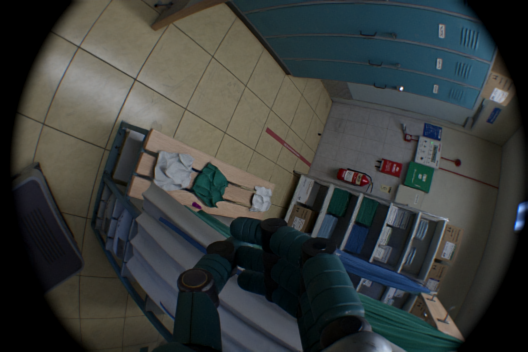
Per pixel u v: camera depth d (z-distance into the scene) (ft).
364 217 7.843
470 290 5.364
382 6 2.930
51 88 2.208
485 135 6.301
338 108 10.572
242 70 5.648
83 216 3.227
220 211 4.287
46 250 1.976
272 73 6.641
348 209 9.179
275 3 3.961
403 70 4.372
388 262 7.739
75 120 2.772
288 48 5.557
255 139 6.866
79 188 3.092
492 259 4.630
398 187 8.338
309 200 9.724
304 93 8.445
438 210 7.224
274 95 7.020
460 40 2.529
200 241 1.614
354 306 0.365
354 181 8.891
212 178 3.766
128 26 2.969
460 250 6.261
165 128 4.391
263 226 0.694
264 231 0.679
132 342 4.422
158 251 1.944
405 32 3.244
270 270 0.714
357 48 4.456
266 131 7.187
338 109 10.559
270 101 6.944
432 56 3.400
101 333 3.560
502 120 4.824
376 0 2.876
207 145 5.454
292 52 5.691
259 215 5.418
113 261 2.648
